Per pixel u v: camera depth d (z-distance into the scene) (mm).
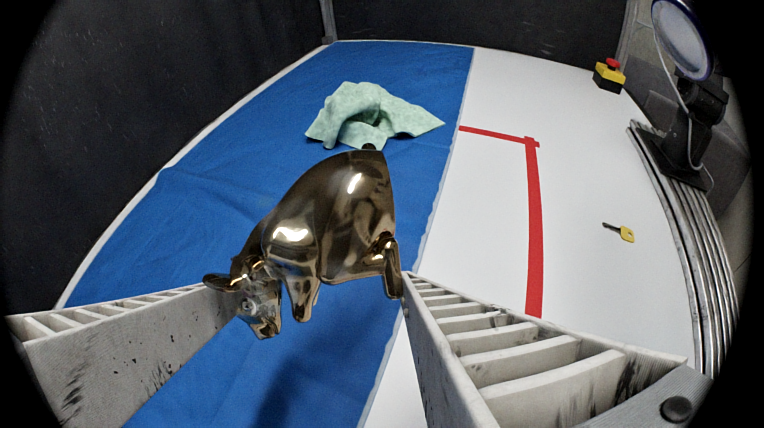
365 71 597
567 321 199
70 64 203
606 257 233
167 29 349
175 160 434
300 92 550
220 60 490
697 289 163
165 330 67
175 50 383
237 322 229
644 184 296
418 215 297
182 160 429
